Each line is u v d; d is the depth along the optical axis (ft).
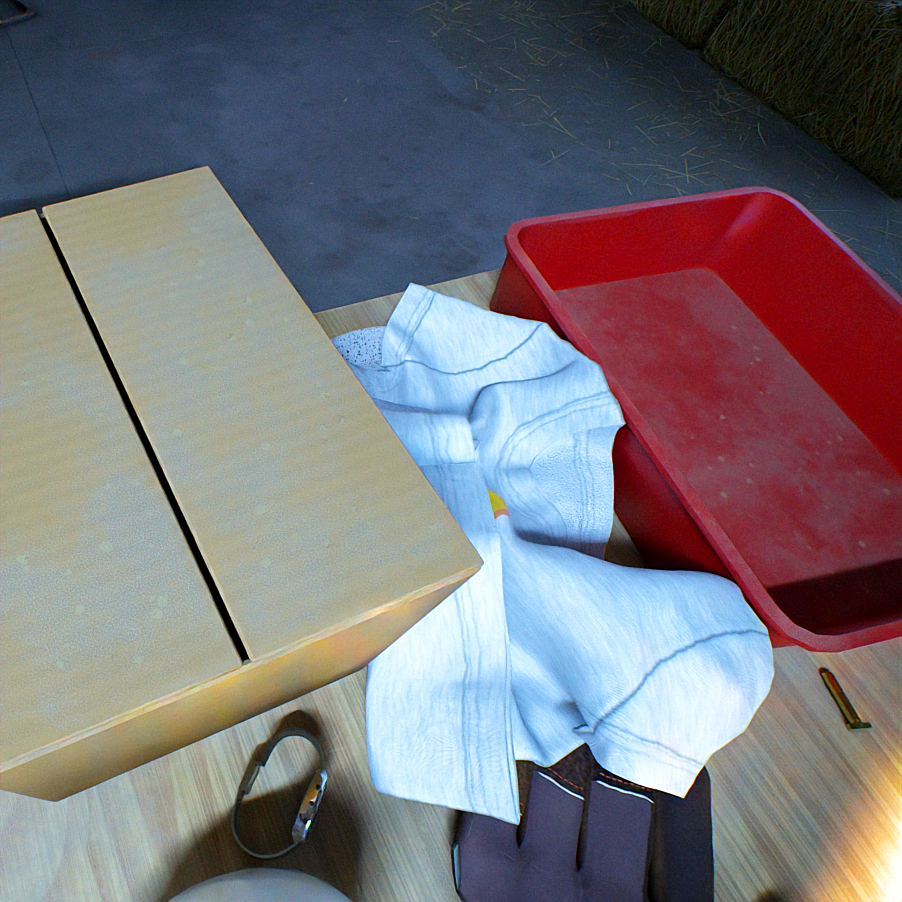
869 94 6.269
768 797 1.126
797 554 1.346
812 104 6.759
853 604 1.291
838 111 6.552
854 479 1.438
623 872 0.985
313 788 1.043
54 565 0.750
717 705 0.988
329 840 1.093
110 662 0.693
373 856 1.081
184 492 0.798
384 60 7.617
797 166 6.601
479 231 6.079
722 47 7.377
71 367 0.898
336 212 6.208
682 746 1.013
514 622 1.160
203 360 0.905
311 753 1.163
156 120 6.978
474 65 7.566
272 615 0.720
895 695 1.213
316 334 0.930
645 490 1.292
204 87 7.310
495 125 6.954
